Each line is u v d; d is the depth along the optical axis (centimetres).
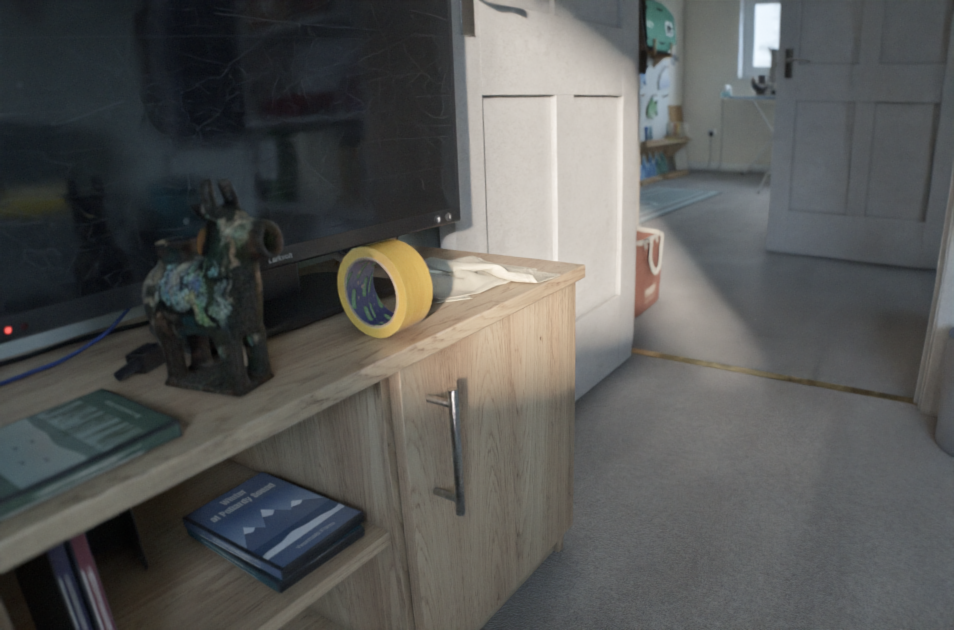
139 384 64.1
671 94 750.4
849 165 320.8
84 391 62.6
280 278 87.0
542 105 148.5
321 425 82.4
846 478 141.0
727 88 751.4
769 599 107.1
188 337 65.4
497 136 135.6
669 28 670.0
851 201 324.1
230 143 74.1
